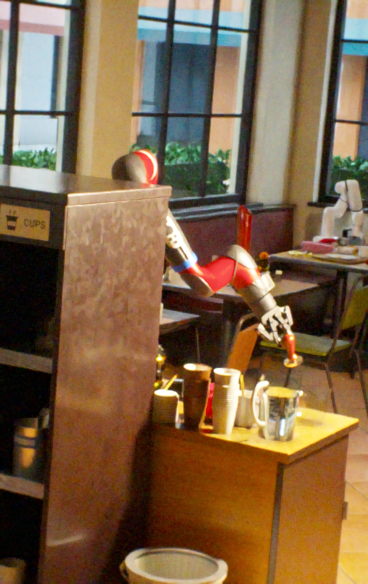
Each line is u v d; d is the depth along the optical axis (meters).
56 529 3.536
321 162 10.140
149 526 3.974
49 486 3.479
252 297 4.145
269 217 9.782
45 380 3.783
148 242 3.729
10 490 3.543
